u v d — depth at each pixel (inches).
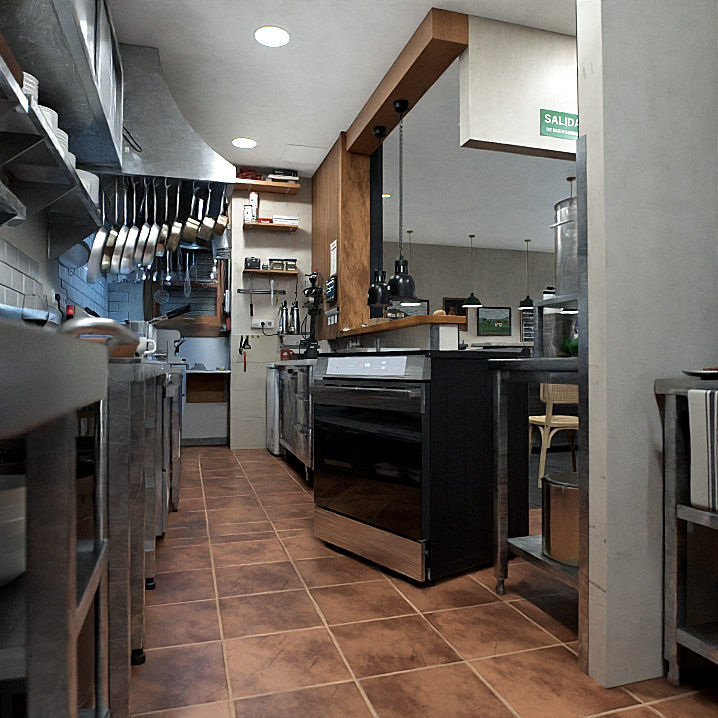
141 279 235.18
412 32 134.85
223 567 94.61
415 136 197.00
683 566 58.81
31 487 21.83
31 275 115.97
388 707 55.53
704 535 62.45
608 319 59.03
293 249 238.00
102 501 43.57
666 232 61.45
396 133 194.45
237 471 181.16
